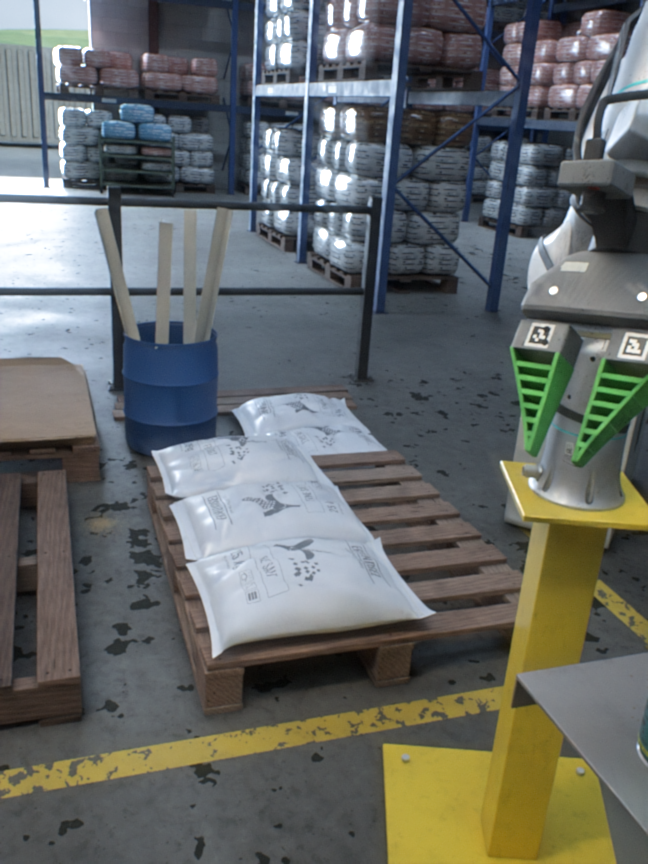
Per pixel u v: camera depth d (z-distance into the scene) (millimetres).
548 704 664
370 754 1914
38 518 2603
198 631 2096
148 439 3380
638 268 542
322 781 1827
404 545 2590
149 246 8441
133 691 2064
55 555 2400
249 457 2773
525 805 1600
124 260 7610
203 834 1673
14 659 2150
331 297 6676
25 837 1638
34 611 2355
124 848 1629
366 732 1981
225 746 1906
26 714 1907
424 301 6771
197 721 1979
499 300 7017
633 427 2710
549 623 1448
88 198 3846
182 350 3257
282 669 2184
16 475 2885
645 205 550
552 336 572
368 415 4091
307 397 3841
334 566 2132
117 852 1619
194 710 2014
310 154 7726
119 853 1617
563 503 1342
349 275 6849
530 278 1287
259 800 1765
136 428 3392
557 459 1350
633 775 596
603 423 531
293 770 1852
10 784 1760
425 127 6563
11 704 1885
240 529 2359
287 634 2010
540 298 581
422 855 1645
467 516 3110
